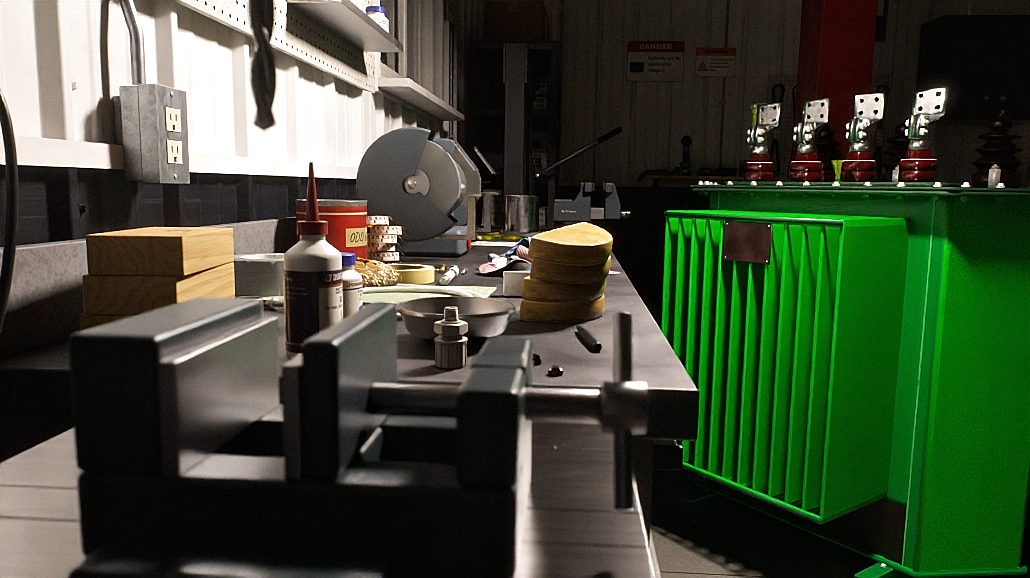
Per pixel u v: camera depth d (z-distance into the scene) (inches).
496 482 9.28
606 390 10.50
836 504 73.37
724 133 191.72
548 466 13.36
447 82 127.46
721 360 82.19
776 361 75.28
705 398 84.41
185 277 28.61
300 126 60.85
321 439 9.36
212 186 46.22
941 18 174.46
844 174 82.29
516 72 116.70
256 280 41.94
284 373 9.28
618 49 190.78
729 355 80.02
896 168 91.47
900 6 184.97
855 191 77.14
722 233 79.87
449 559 9.45
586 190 108.58
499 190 157.79
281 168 54.95
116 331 9.60
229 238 32.71
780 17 186.89
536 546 10.38
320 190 66.08
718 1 187.66
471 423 9.20
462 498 9.34
